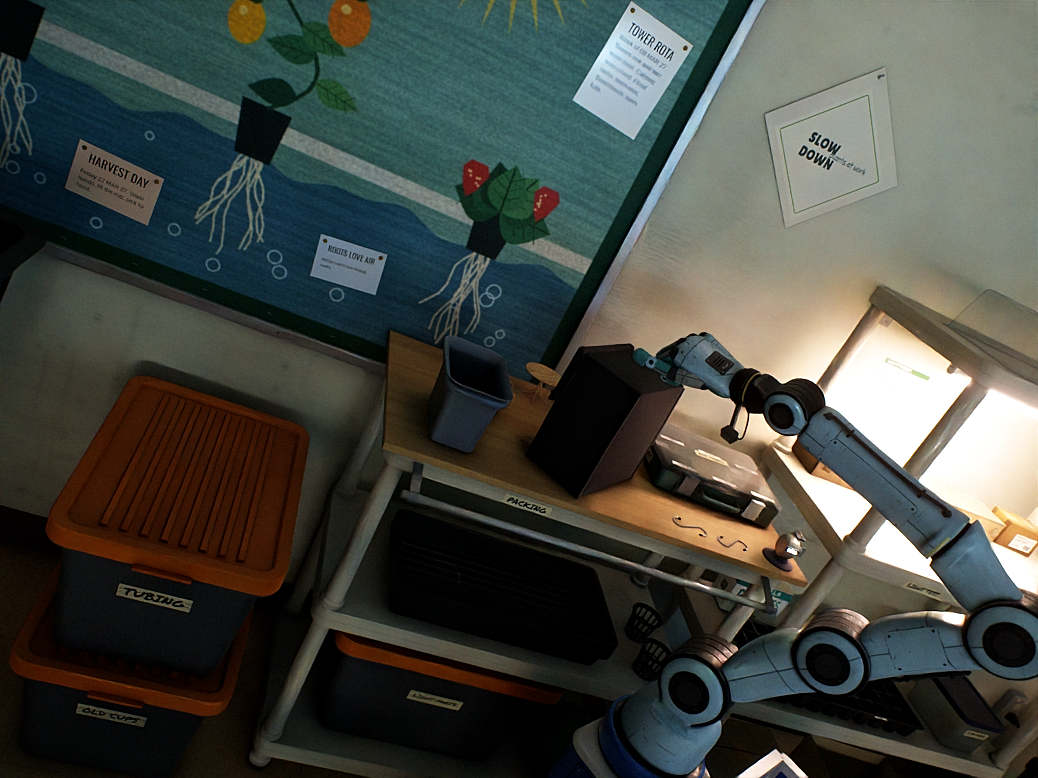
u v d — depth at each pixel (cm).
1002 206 194.6
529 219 181.4
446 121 169.4
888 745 206.0
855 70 175.4
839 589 249.8
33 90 157.7
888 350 210.4
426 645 171.6
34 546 208.6
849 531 181.8
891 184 188.3
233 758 184.6
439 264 184.1
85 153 164.1
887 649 122.0
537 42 164.1
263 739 180.8
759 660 133.1
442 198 177.0
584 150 175.5
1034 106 183.8
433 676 179.5
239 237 176.0
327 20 157.8
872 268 198.6
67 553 140.6
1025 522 225.7
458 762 199.2
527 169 176.1
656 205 184.8
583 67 167.4
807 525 235.9
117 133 163.2
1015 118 184.6
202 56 158.3
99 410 193.3
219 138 165.9
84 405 192.2
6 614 189.4
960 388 218.8
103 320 182.9
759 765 155.9
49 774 163.6
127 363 188.4
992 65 178.3
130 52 156.5
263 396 196.4
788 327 203.8
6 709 170.7
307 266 180.8
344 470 209.1
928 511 117.2
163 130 163.9
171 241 174.7
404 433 149.1
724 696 136.0
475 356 162.6
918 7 170.7
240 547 149.2
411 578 179.4
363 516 156.2
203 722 188.8
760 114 177.6
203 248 176.2
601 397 152.7
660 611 232.8
